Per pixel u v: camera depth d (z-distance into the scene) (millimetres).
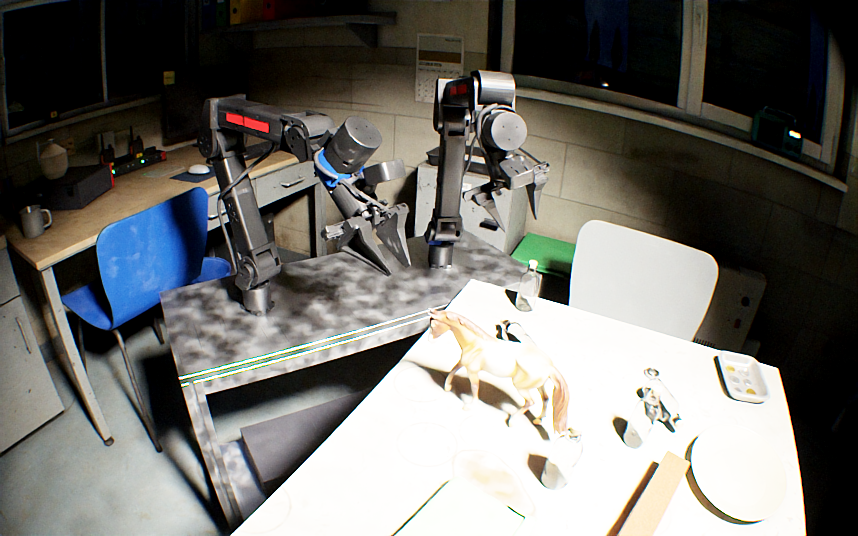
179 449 1449
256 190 1820
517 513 487
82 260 1866
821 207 1117
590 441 591
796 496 405
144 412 1387
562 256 1647
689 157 1406
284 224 2594
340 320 966
